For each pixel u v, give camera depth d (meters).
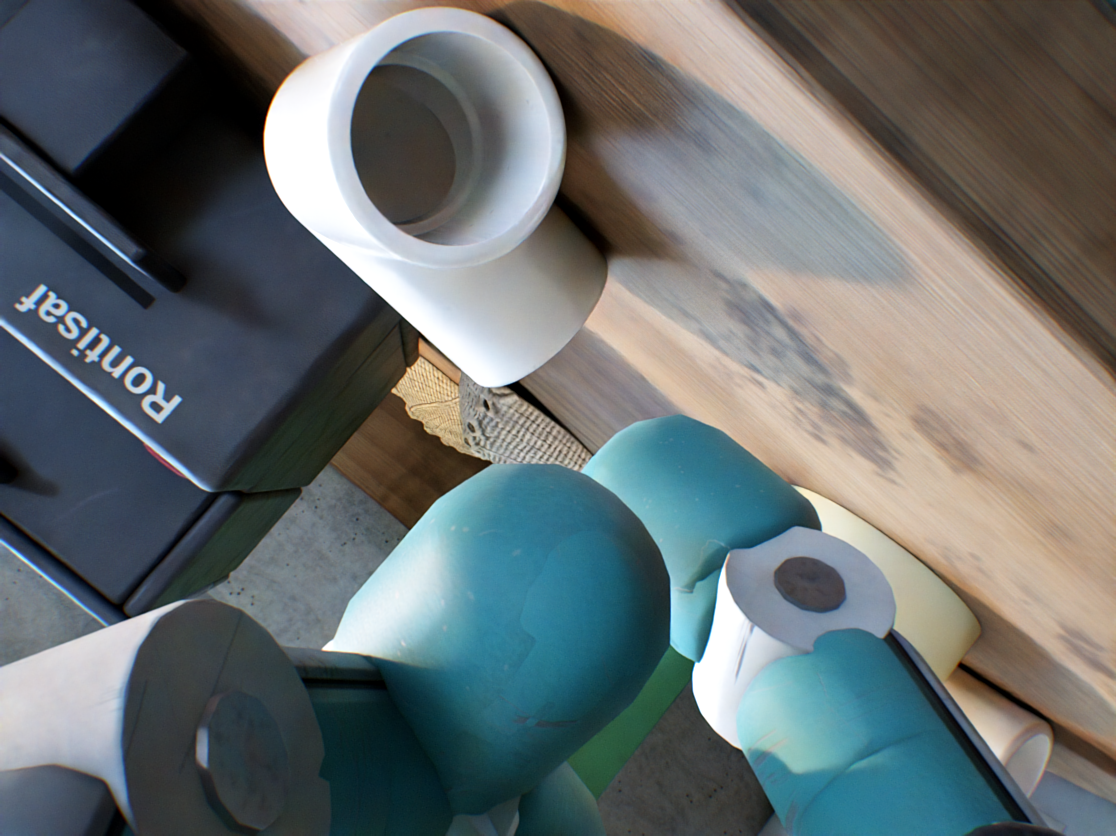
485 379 0.184
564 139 0.141
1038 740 0.267
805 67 0.101
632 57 0.121
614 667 0.070
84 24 0.267
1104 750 0.245
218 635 0.056
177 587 0.368
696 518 0.102
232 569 0.502
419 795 0.072
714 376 0.210
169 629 0.052
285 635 0.771
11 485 0.342
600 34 0.121
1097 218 0.106
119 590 0.345
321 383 0.307
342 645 0.079
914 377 0.141
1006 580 0.188
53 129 0.264
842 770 0.084
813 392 0.175
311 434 0.378
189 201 0.297
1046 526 0.153
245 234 0.298
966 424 0.142
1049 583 0.173
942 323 0.122
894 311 0.128
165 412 0.292
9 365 0.344
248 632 0.059
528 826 0.088
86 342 0.290
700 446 0.108
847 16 0.101
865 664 0.089
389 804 0.067
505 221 0.144
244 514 0.380
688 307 0.184
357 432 0.760
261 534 0.498
